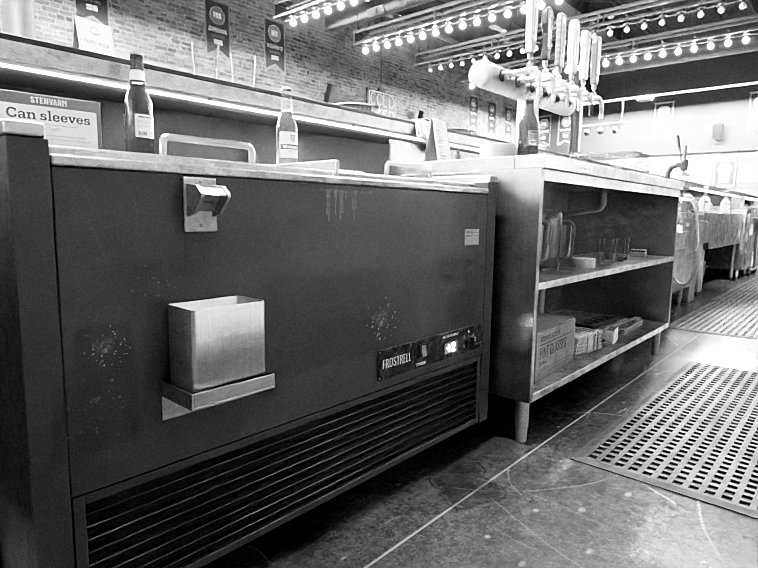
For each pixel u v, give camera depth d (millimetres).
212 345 845
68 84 1287
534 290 1604
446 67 15303
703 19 13379
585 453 1631
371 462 1332
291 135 1501
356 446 1260
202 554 994
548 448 1684
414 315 1374
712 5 8251
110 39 1468
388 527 1250
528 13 2006
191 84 1358
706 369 2549
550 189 2866
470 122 16415
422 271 1382
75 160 753
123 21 8730
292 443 1133
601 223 2992
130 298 831
